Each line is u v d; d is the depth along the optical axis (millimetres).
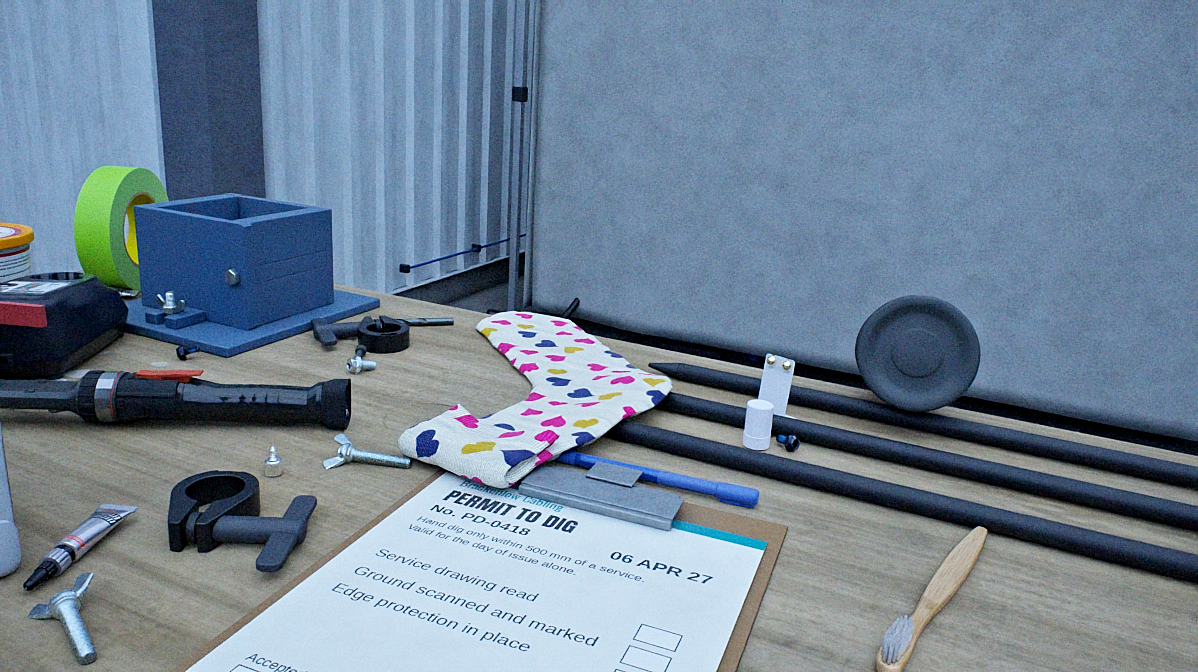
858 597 467
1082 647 436
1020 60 2850
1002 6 2837
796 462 589
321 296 893
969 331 655
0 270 796
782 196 3290
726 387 756
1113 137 2786
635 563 477
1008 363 3080
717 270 3470
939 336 664
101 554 462
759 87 3235
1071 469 643
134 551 467
